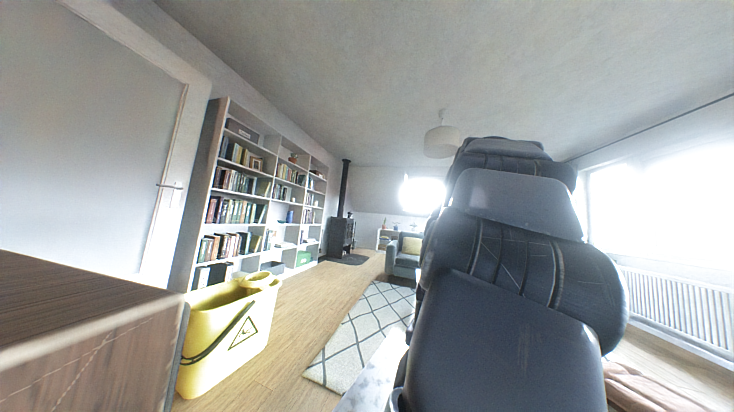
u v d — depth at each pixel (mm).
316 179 2942
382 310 1601
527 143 108
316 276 2343
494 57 1282
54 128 734
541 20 1028
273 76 1682
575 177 70
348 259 3477
